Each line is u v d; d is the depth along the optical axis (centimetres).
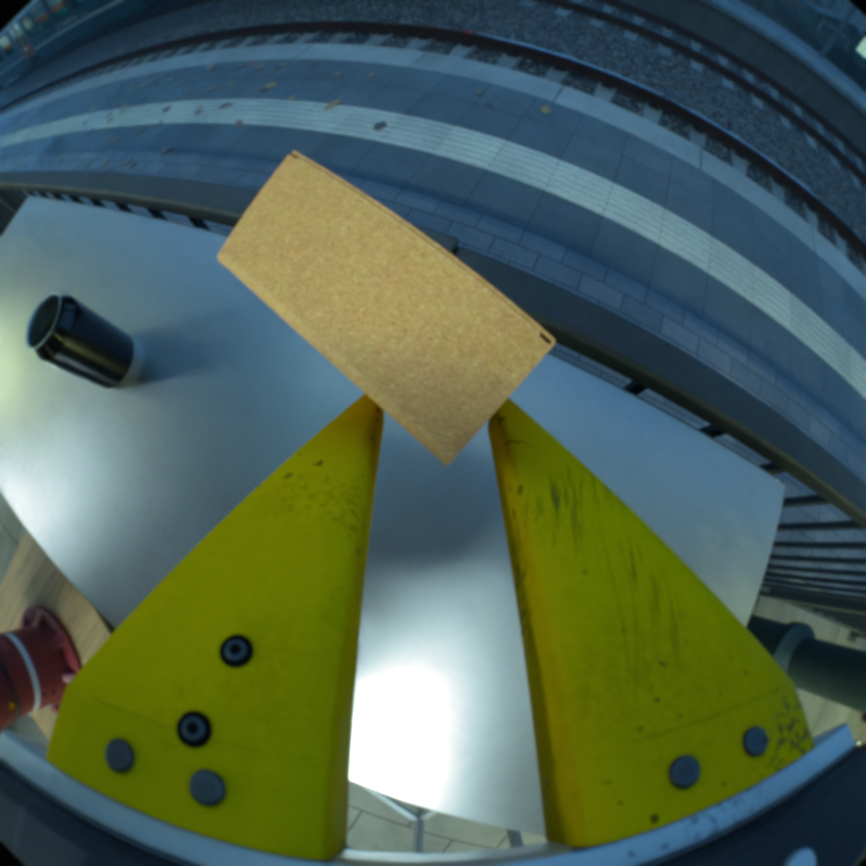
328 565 5.4
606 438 32.1
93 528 29.9
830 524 40.0
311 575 5.2
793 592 99.8
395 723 27.3
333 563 5.4
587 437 32.1
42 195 47.9
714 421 32.1
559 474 7.4
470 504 31.0
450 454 7.0
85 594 28.4
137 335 34.0
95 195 38.4
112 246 36.7
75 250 37.1
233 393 32.7
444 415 6.9
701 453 31.9
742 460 31.8
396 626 29.0
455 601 29.5
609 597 5.1
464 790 25.8
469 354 6.8
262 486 6.6
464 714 27.5
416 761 26.5
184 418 32.2
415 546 30.3
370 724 27.2
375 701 27.7
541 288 32.6
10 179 41.7
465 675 28.2
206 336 33.8
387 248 6.8
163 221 37.2
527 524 6.4
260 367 33.1
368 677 28.1
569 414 32.5
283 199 6.9
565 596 5.2
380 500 31.0
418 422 7.0
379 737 27.0
